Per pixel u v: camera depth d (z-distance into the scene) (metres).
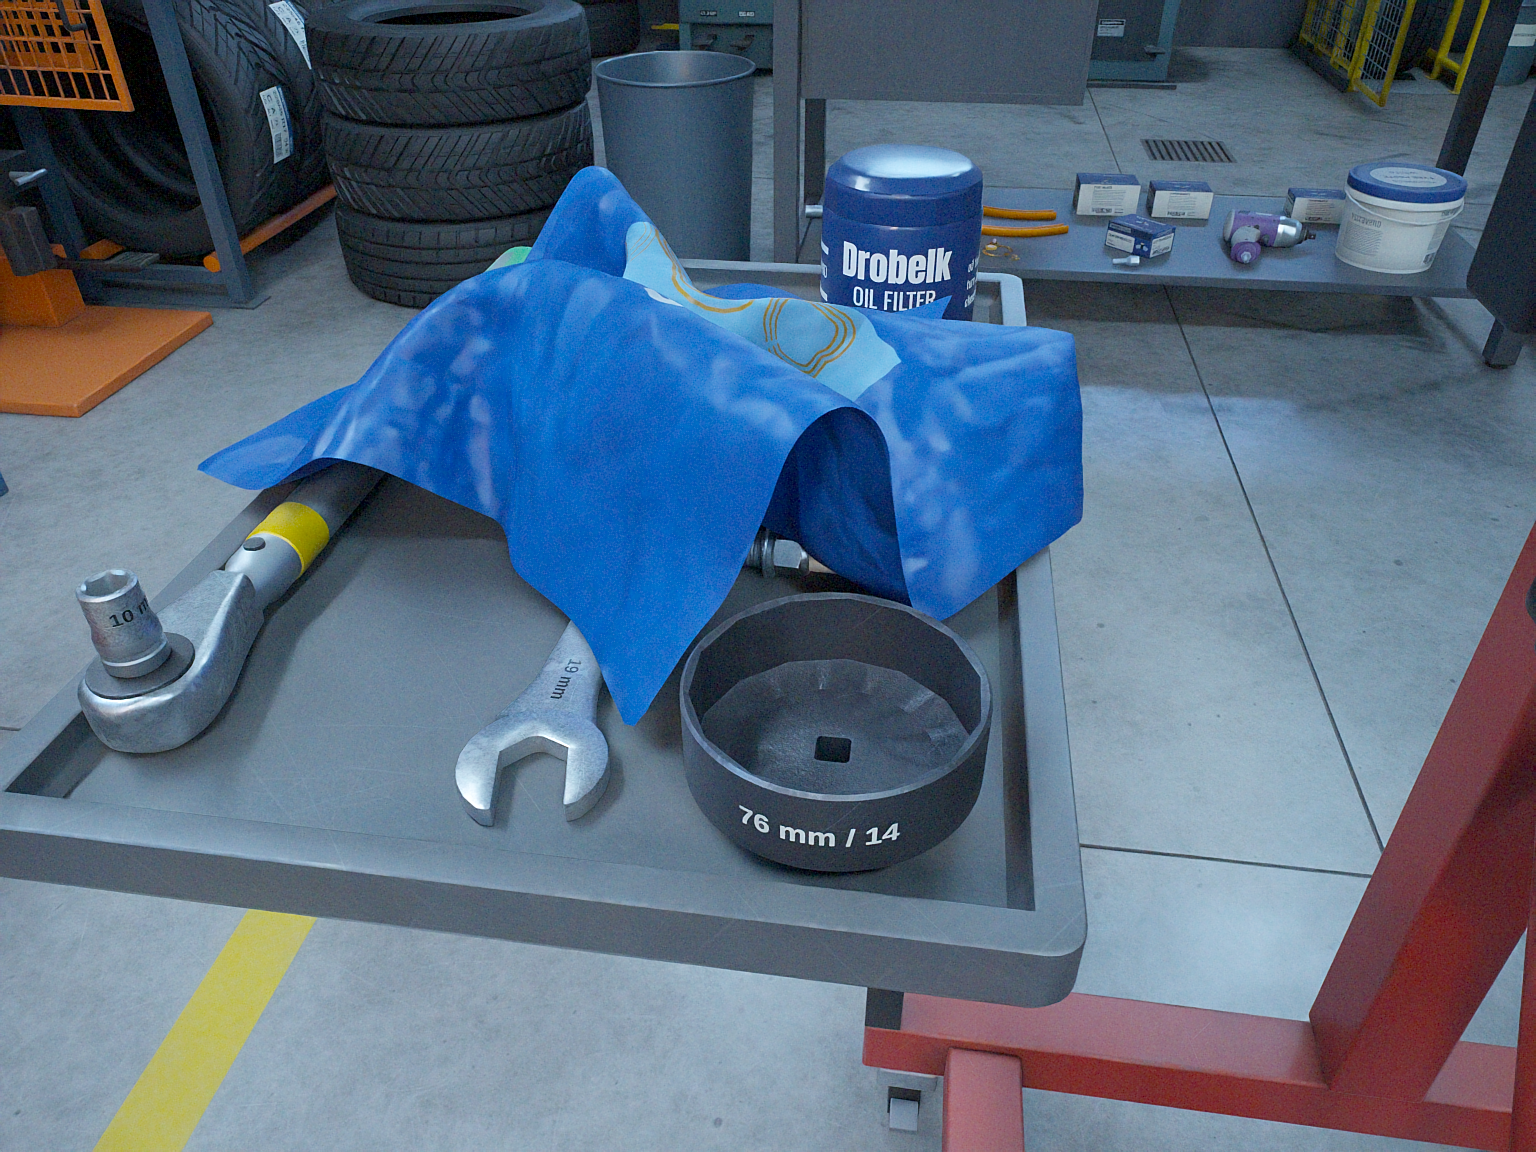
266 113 2.528
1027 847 0.288
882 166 0.506
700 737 0.279
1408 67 4.587
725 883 0.270
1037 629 0.351
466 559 0.408
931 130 3.994
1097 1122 1.019
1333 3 4.666
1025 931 0.258
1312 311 2.593
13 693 1.517
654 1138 1.010
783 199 2.345
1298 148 3.764
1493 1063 0.894
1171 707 1.479
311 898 0.284
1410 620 1.630
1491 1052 0.902
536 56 2.400
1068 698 1.495
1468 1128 0.881
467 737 0.331
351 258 2.649
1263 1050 0.905
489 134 2.424
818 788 0.298
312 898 0.284
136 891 0.294
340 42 2.335
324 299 2.693
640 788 0.313
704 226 2.447
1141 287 2.724
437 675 0.354
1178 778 1.373
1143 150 3.756
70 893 1.239
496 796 0.308
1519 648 0.653
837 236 0.516
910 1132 0.960
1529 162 0.619
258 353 2.435
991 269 2.368
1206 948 1.171
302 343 2.478
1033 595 0.366
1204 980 1.140
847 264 0.517
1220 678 1.526
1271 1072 0.889
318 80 2.459
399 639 0.369
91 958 1.170
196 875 0.286
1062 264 2.375
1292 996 1.124
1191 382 2.287
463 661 0.360
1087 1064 0.908
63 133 2.716
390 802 0.310
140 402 2.242
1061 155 3.711
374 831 0.301
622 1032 1.096
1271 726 1.448
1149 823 1.313
